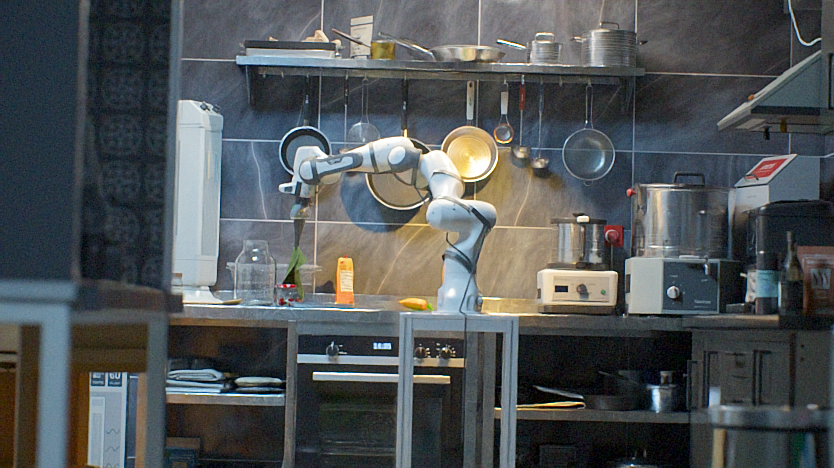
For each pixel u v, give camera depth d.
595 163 7.577
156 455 4.097
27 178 2.798
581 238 7.292
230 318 6.984
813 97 6.256
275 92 7.612
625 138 7.633
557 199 7.618
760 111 6.251
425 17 7.637
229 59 7.614
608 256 7.613
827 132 6.150
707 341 6.677
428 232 7.602
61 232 2.796
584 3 7.652
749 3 7.666
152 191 4.163
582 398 7.137
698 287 7.144
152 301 3.518
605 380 7.593
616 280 7.342
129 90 4.171
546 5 7.649
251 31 7.620
